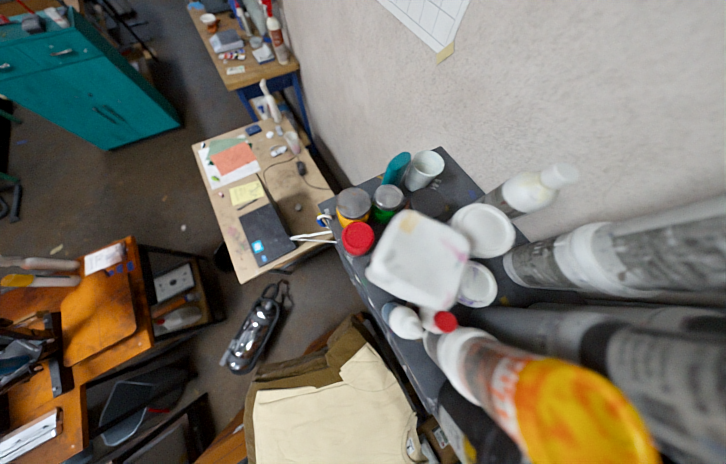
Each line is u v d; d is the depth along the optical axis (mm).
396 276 157
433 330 228
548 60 260
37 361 729
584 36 226
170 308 1331
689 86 186
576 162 285
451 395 253
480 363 176
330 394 614
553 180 201
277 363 814
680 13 174
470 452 194
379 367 636
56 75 1406
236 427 1021
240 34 1292
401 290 160
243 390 1316
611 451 114
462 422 217
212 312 1372
